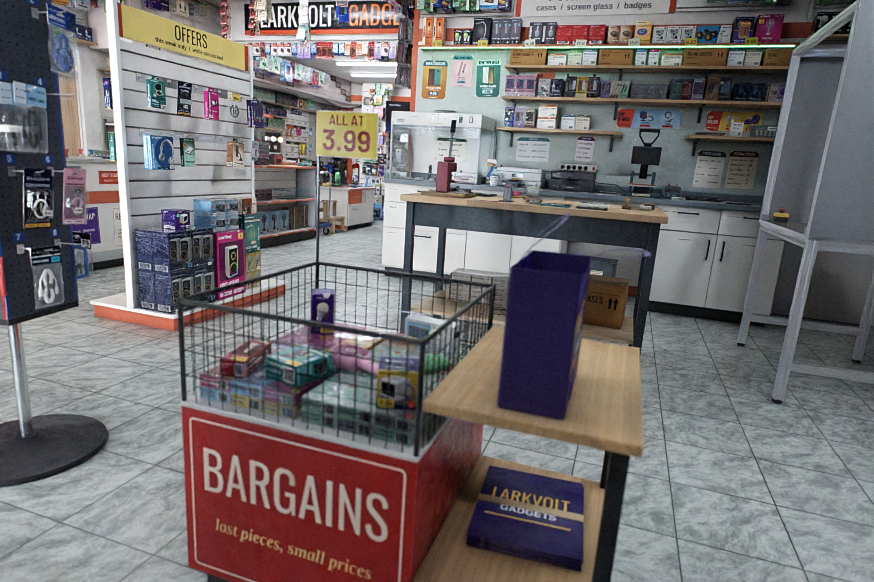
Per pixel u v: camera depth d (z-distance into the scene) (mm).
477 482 1517
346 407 1147
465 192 3156
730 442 2318
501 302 3422
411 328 1546
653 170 4732
